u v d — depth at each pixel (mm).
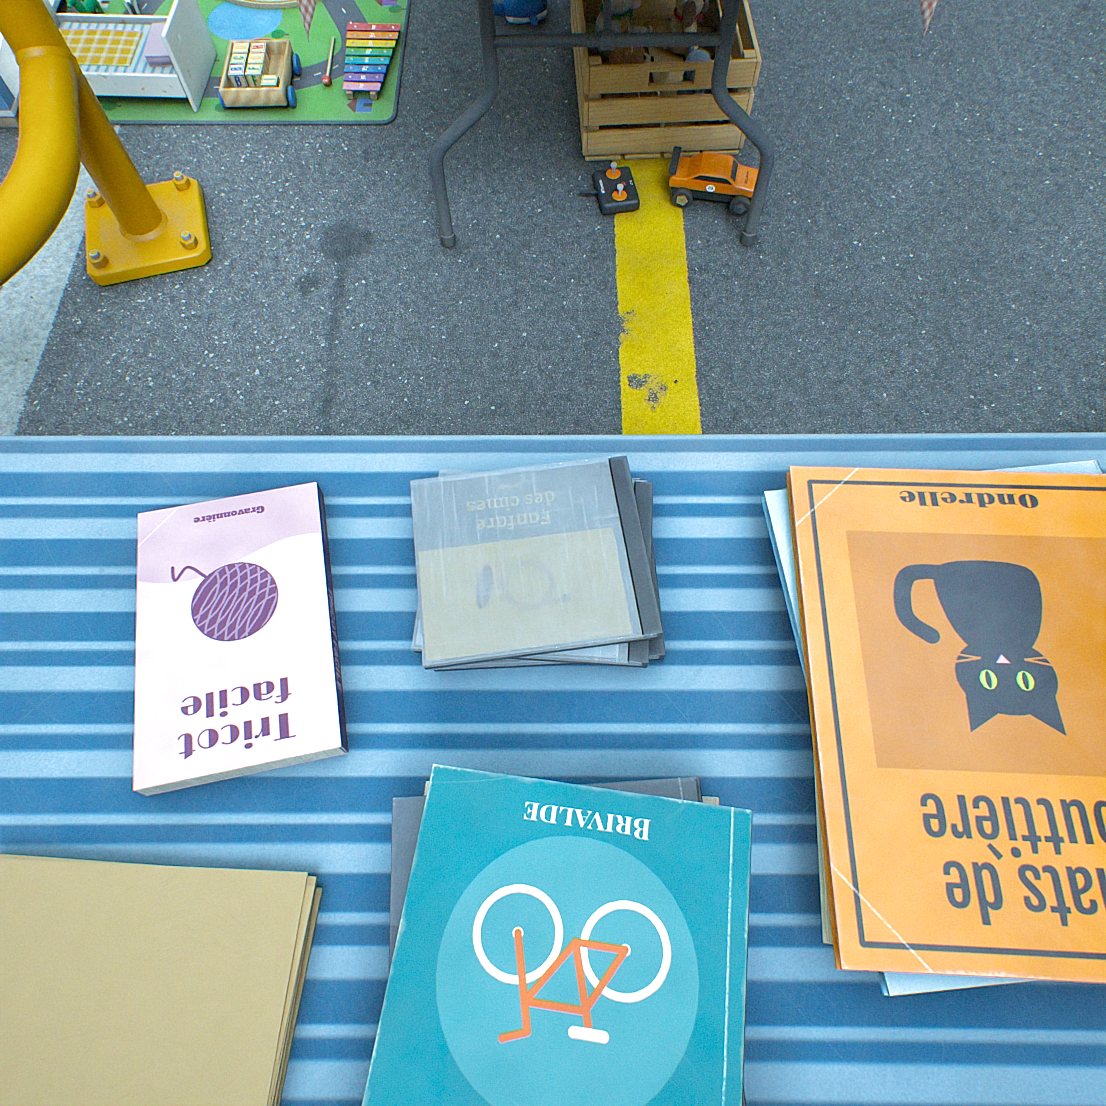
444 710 501
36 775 487
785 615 526
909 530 506
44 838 471
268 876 446
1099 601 484
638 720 497
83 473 578
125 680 511
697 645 518
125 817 476
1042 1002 431
